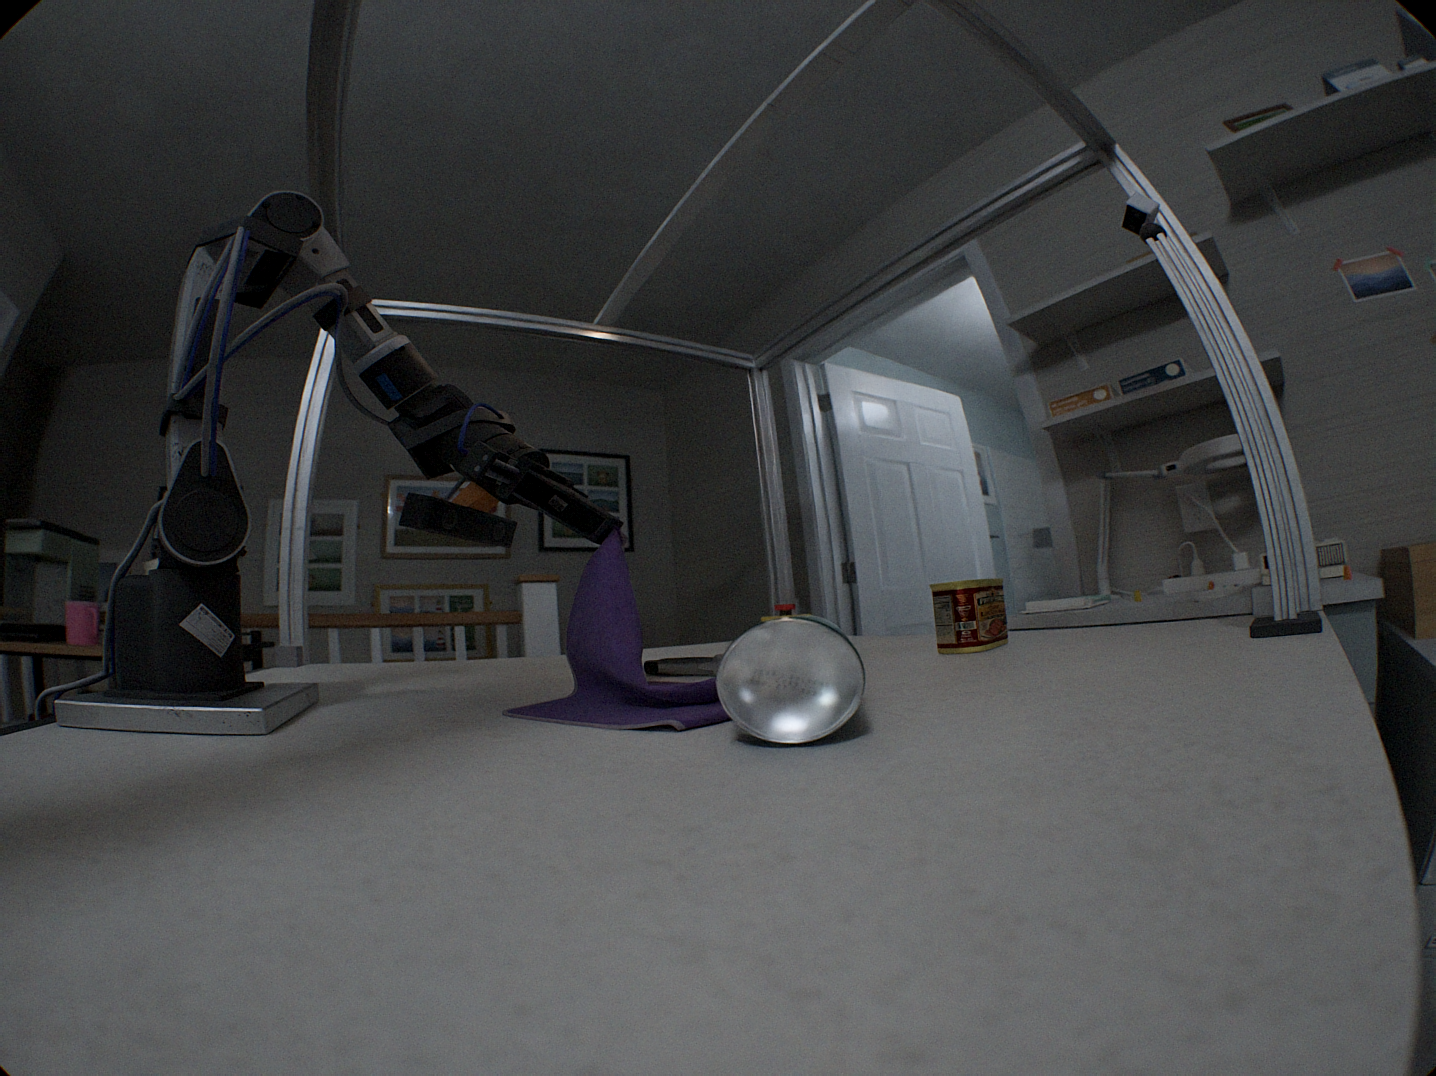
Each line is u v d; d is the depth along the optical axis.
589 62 0.791
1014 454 3.238
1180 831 0.073
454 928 0.068
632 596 0.345
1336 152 0.276
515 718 0.290
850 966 0.058
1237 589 0.506
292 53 0.481
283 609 0.626
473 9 0.543
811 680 0.215
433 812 0.129
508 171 1.162
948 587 0.489
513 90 0.844
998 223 0.619
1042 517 3.277
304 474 0.670
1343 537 0.517
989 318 2.182
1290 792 0.067
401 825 0.116
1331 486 0.534
